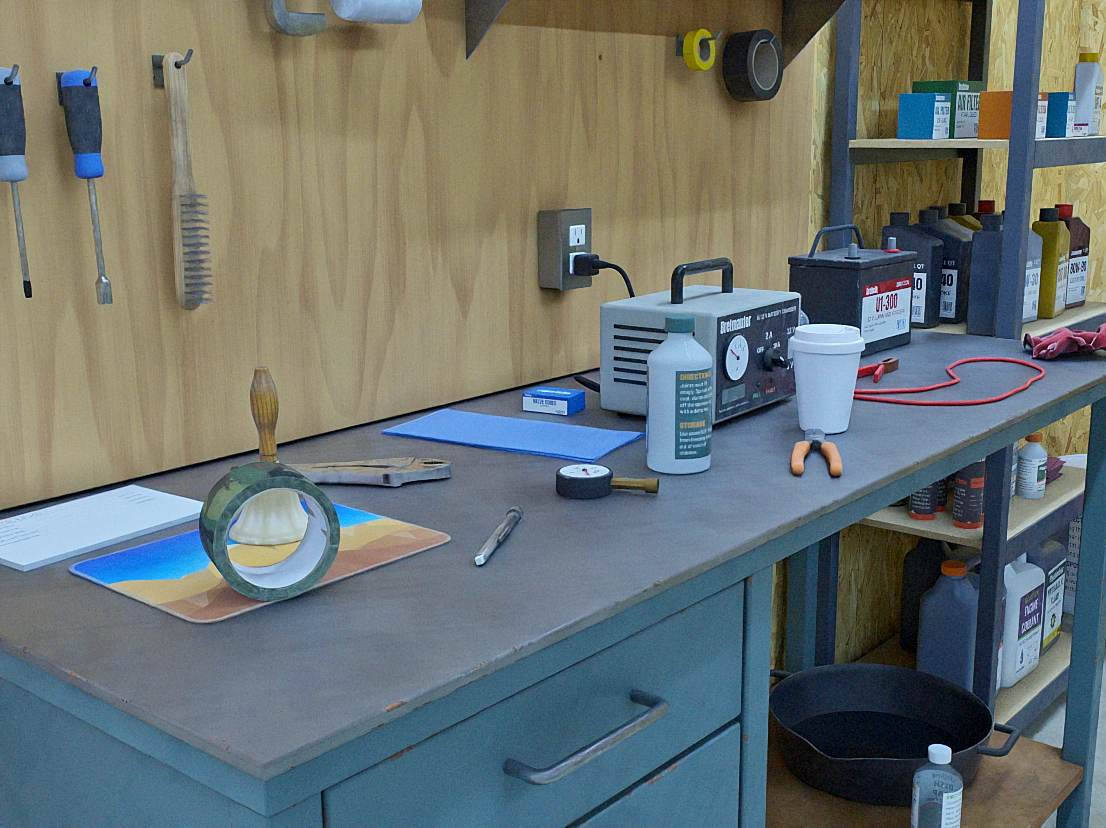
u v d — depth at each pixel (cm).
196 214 138.2
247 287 148.8
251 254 148.6
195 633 98.8
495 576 110.5
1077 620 221.2
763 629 129.0
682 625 117.8
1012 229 229.1
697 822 124.8
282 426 155.5
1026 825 206.5
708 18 211.5
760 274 234.9
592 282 197.6
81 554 117.4
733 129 221.7
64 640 97.7
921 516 256.8
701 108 213.5
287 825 83.7
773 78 217.8
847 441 155.6
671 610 114.6
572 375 198.1
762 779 133.2
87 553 117.6
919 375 195.2
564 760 100.5
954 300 255.2
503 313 183.1
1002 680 272.6
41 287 129.7
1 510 131.9
